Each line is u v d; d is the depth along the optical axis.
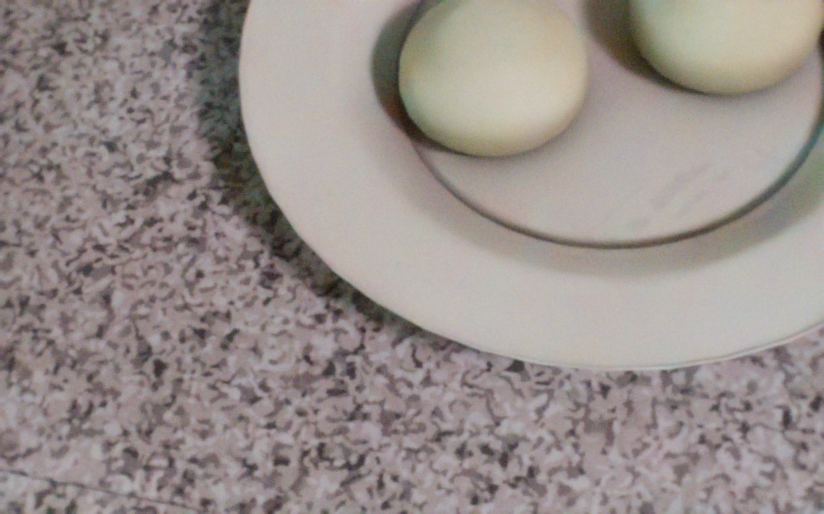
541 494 0.365
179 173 0.430
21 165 0.438
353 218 0.392
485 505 0.365
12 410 0.394
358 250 0.386
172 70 0.452
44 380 0.398
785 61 0.404
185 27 0.461
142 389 0.393
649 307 0.369
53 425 0.390
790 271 0.370
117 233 0.421
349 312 0.399
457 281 0.379
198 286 0.409
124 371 0.397
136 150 0.437
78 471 0.382
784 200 0.394
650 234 0.396
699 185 0.403
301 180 0.400
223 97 0.444
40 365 0.400
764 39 0.400
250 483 0.375
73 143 0.441
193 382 0.393
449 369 0.387
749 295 0.368
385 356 0.391
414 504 0.367
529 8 0.407
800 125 0.410
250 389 0.390
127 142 0.439
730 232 0.391
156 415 0.388
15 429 0.391
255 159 0.403
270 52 0.426
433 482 0.370
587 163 0.411
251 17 0.432
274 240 0.414
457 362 0.387
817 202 0.384
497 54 0.397
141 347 0.400
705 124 0.414
